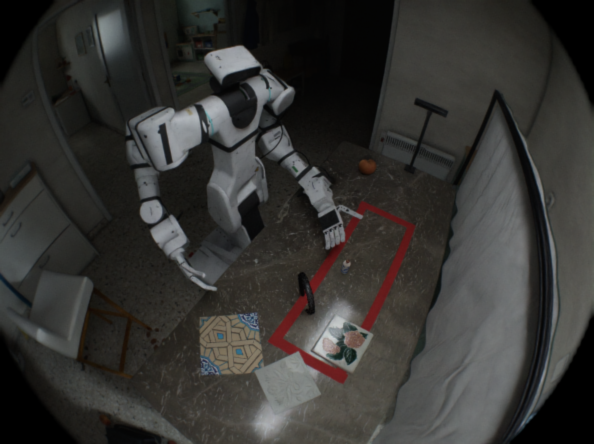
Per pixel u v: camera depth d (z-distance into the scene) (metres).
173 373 0.629
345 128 3.081
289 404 0.578
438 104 1.443
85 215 1.768
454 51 1.138
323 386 0.625
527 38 0.722
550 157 0.807
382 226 1.033
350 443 0.494
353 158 1.352
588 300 0.264
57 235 1.332
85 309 0.813
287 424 0.545
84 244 1.596
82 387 1.001
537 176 0.380
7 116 0.734
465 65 1.155
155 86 1.918
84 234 1.807
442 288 0.809
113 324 1.394
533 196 0.328
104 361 1.194
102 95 2.781
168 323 1.454
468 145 1.490
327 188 0.979
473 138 1.434
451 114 1.431
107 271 1.682
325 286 0.855
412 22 1.162
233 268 0.901
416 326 0.737
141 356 1.274
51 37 2.395
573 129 0.549
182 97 3.954
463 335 0.450
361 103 3.649
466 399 0.279
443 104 1.421
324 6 3.634
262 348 0.707
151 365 0.636
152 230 0.726
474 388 0.276
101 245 1.850
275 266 0.910
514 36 0.791
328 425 0.540
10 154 0.895
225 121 0.621
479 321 0.421
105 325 1.377
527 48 0.774
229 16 2.234
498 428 0.140
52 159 1.306
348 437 0.508
